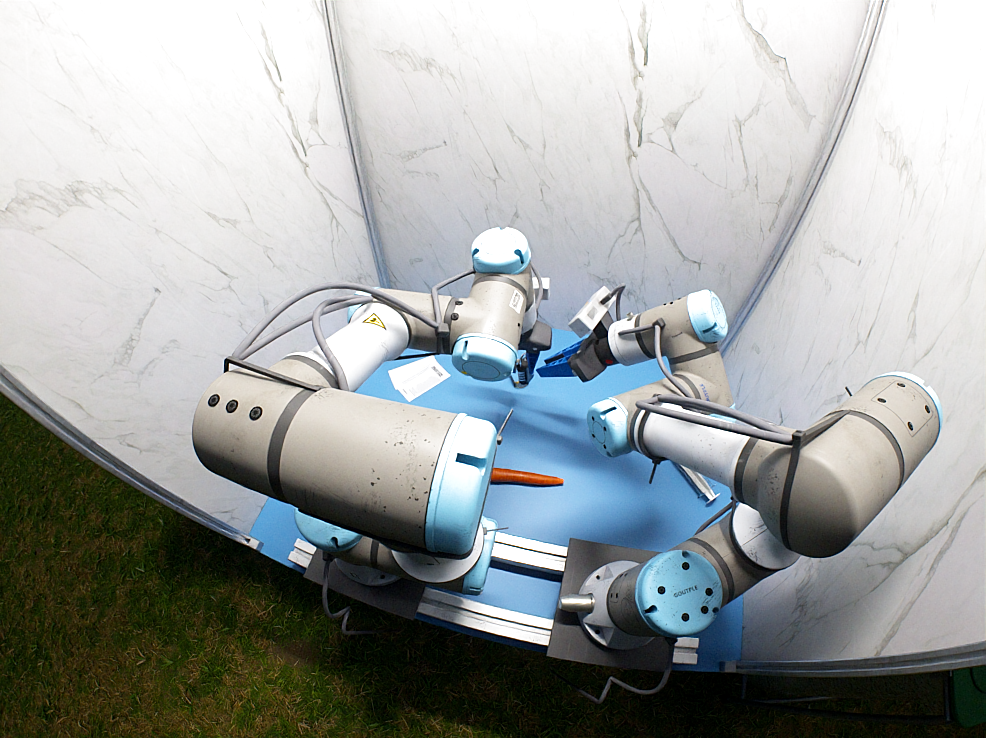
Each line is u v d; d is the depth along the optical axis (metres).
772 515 0.170
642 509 0.567
